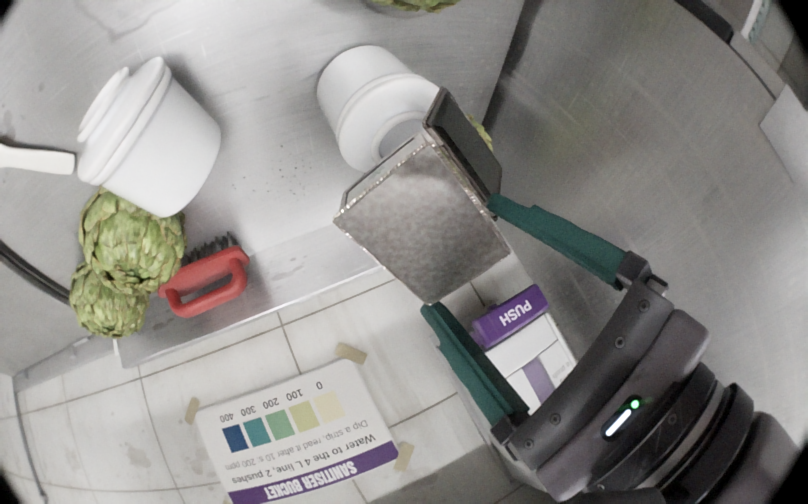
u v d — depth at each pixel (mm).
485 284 471
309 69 231
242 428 326
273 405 350
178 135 145
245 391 356
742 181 112
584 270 354
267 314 401
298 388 367
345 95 209
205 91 193
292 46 202
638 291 77
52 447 165
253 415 338
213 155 180
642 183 229
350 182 406
